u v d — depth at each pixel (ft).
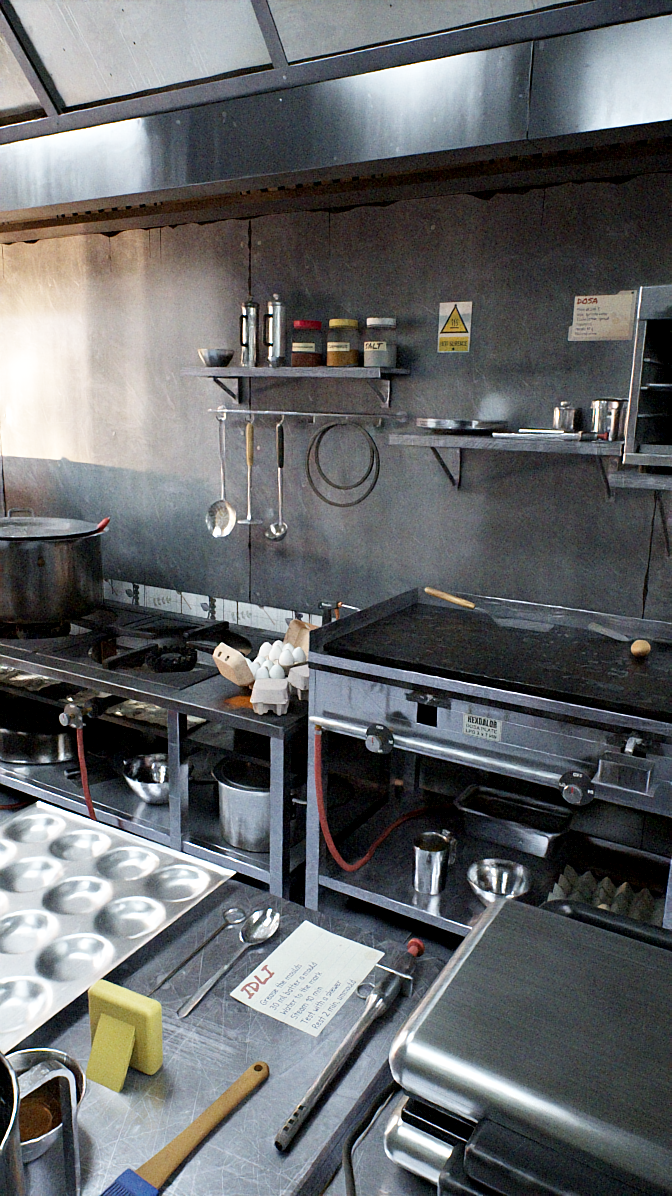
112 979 2.944
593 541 7.785
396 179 7.613
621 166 6.835
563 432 6.837
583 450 6.711
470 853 7.648
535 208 7.498
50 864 3.583
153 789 8.350
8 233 10.340
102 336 10.421
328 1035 2.708
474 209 7.777
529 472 7.973
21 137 7.607
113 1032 2.524
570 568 7.942
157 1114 2.396
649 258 7.100
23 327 11.104
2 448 11.762
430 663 6.559
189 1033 2.703
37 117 7.512
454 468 8.325
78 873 3.500
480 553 8.380
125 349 10.268
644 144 6.537
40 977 2.873
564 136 5.309
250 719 7.114
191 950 3.108
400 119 5.768
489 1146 1.764
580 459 7.707
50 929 3.164
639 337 6.010
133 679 8.029
